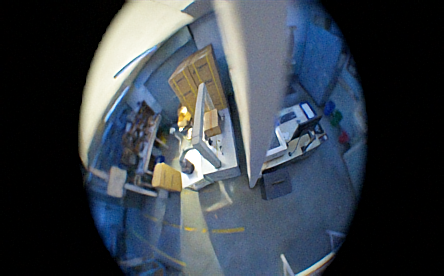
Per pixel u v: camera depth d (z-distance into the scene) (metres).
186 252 1.363
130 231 1.887
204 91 1.241
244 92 0.149
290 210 1.208
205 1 0.614
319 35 0.851
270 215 1.320
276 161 1.060
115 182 1.082
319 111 1.710
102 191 1.554
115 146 2.589
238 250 1.196
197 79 1.420
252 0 0.051
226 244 1.309
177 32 1.323
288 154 1.029
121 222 2.015
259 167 0.538
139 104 2.385
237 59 0.109
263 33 0.079
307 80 1.895
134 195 2.120
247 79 0.130
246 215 1.472
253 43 0.090
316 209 0.966
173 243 1.511
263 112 0.189
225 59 2.246
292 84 2.477
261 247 1.100
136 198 2.164
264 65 0.113
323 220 0.795
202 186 1.885
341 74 0.808
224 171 1.370
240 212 1.534
